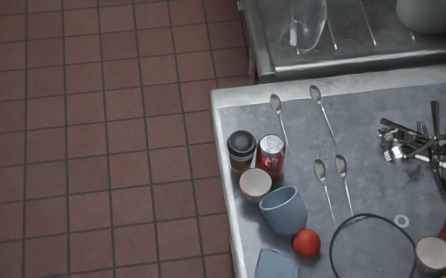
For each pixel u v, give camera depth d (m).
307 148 1.570
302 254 1.398
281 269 1.324
